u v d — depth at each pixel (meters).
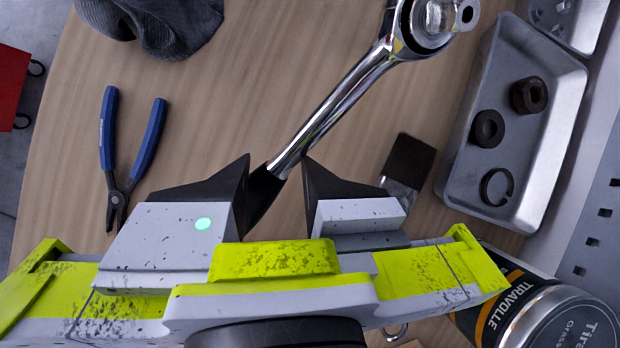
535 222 0.229
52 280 0.057
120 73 0.206
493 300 0.167
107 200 0.216
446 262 0.077
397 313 0.061
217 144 0.220
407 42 0.098
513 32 0.214
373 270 0.064
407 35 0.095
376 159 0.235
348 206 0.084
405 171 0.224
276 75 0.219
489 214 0.243
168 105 0.213
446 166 0.223
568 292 0.136
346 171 0.234
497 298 0.166
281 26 0.215
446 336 0.268
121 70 0.205
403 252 0.080
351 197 0.092
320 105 0.118
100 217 0.217
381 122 0.232
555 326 0.131
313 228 0.097
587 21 0.227
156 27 0.196
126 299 0.057
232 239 0.082
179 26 0.189
